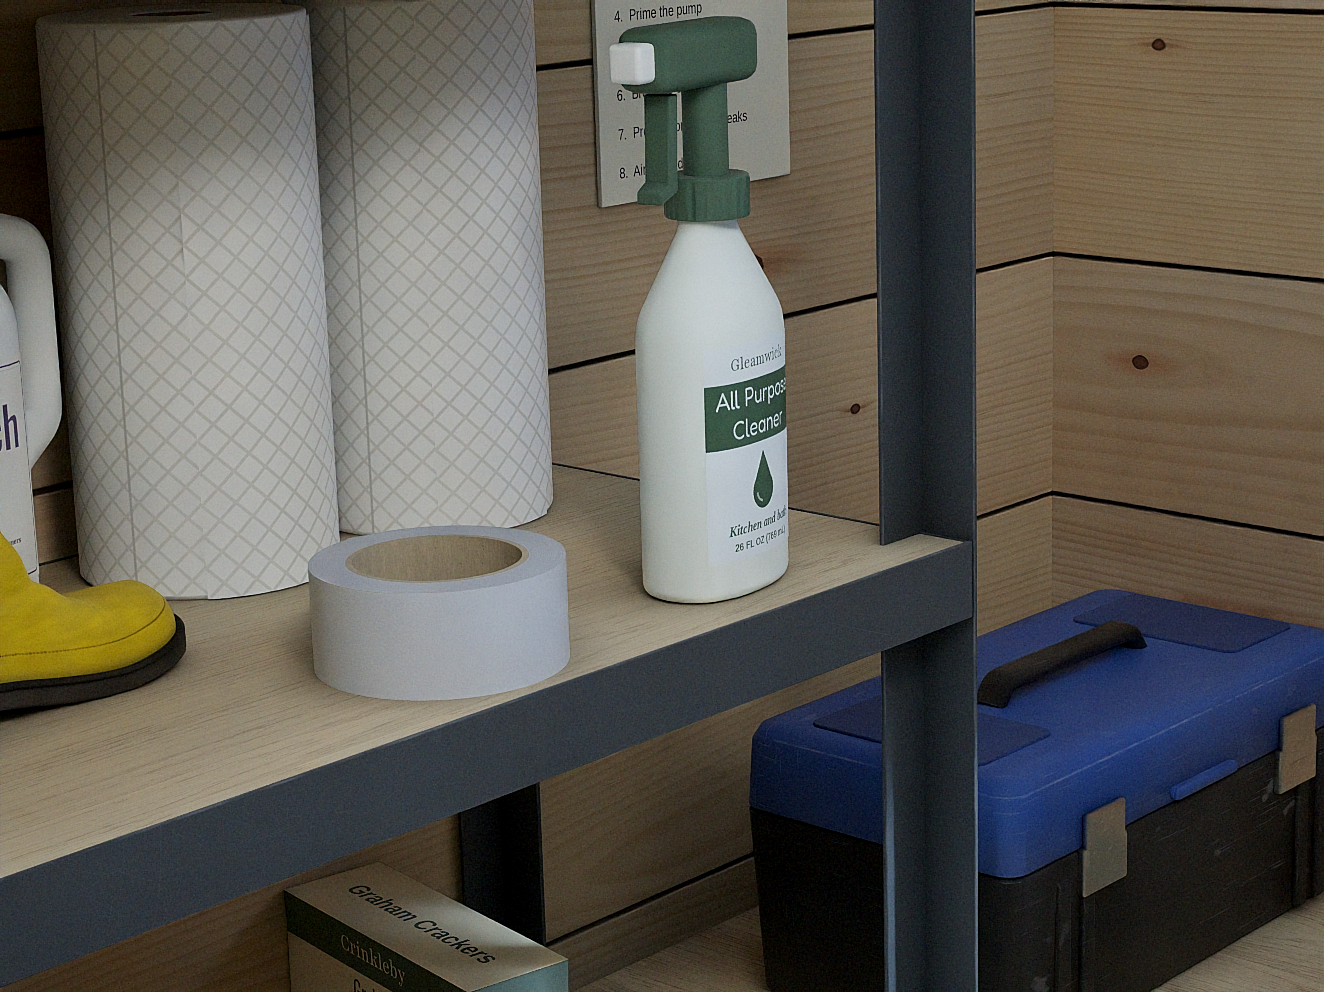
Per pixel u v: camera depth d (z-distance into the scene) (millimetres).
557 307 1716
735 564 1338
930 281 1422
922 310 1429
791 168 1862
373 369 1455
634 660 1254
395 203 1431
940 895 1498
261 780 1113
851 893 1699
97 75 1314
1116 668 1814
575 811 1793
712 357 1308
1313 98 1928
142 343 1340
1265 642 1860
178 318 1336
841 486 1950
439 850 1706
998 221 2044
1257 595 2038
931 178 1408
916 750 1480
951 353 1421
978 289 2037
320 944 1590
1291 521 2006
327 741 1158
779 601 1340
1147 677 1794
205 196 1325
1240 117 1970
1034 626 1911
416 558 1288
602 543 1455
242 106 1324
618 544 1452
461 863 1712
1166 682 1783
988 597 2101
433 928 1552
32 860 1035
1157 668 1812
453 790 1180
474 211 1440
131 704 1214
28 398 1348
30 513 1323
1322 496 1985
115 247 1333
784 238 1867
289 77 1344
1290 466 1998
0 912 1016
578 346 1735
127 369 1346
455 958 1511
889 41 1380
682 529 1326
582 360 1739
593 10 1698
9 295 1341
